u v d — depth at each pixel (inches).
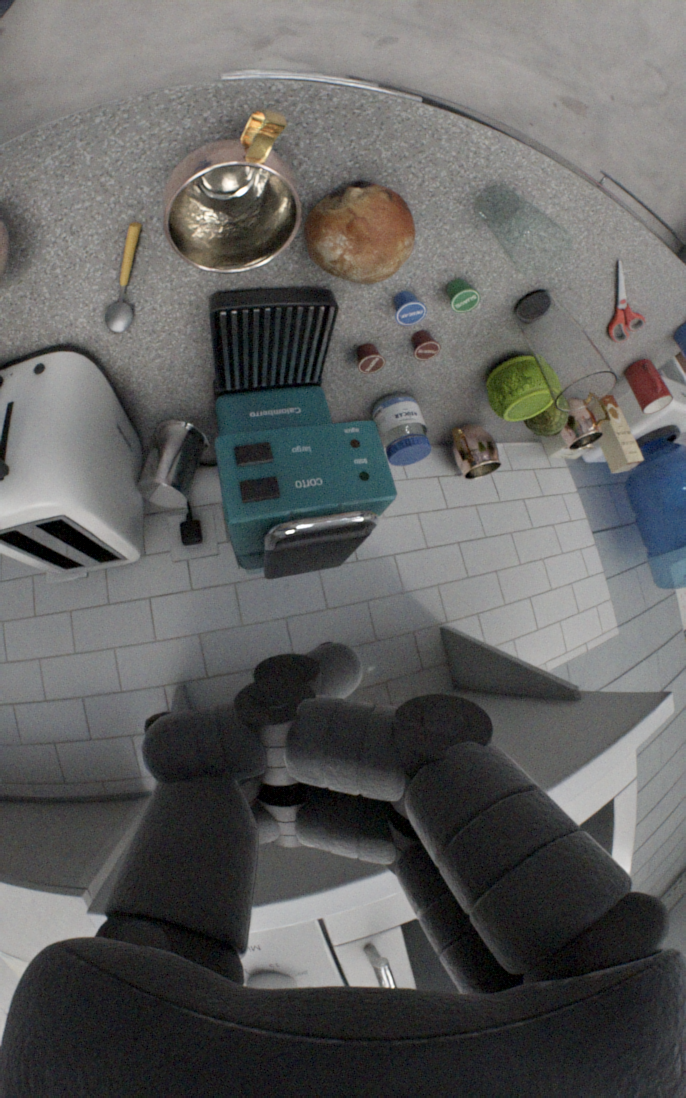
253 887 2.29
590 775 8.68
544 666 27.76
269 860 8.29
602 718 11.38
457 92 15.94
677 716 30.81
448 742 2.69
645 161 15.19
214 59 9.36
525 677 17.91
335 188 8.73
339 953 6.90
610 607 31.13
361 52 10.60
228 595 24.18
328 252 9.79
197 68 10.20
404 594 26.78
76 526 12.85
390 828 3.10
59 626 21.08
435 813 2.22
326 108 5.46
